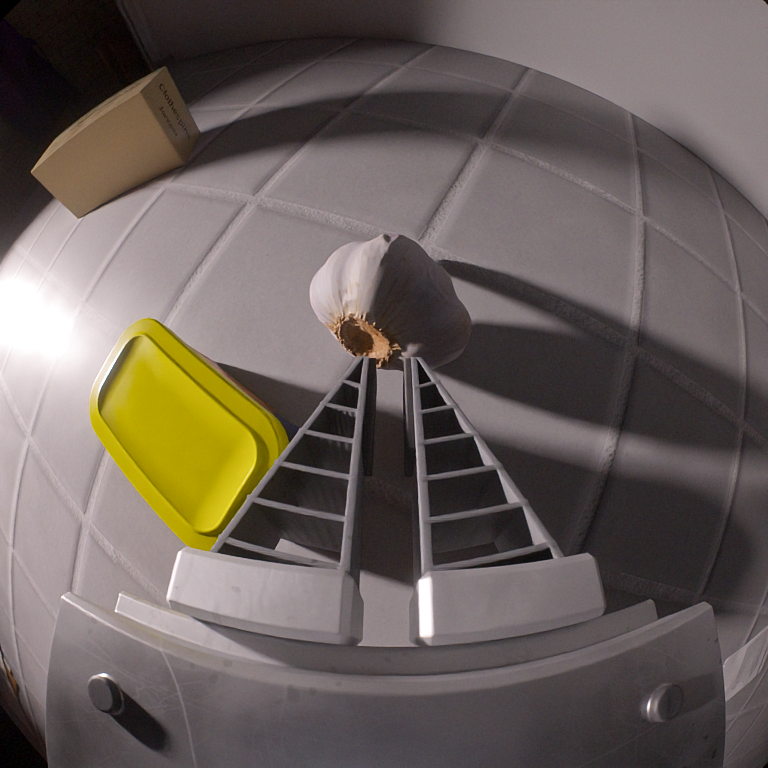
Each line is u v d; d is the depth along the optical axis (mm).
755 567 103
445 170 179
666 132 208
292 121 203
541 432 138
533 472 133
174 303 161
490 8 176
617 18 116
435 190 174
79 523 129
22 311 176
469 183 176
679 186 184
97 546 126
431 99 206
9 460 139
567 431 137
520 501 57
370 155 185
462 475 62
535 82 222
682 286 156
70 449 141
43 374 156
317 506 74
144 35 223
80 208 187
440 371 146
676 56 114
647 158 192
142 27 205
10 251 211
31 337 166
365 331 111
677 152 201
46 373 156
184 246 172
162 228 179
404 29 238
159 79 129
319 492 68
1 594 103
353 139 191
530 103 207
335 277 104
